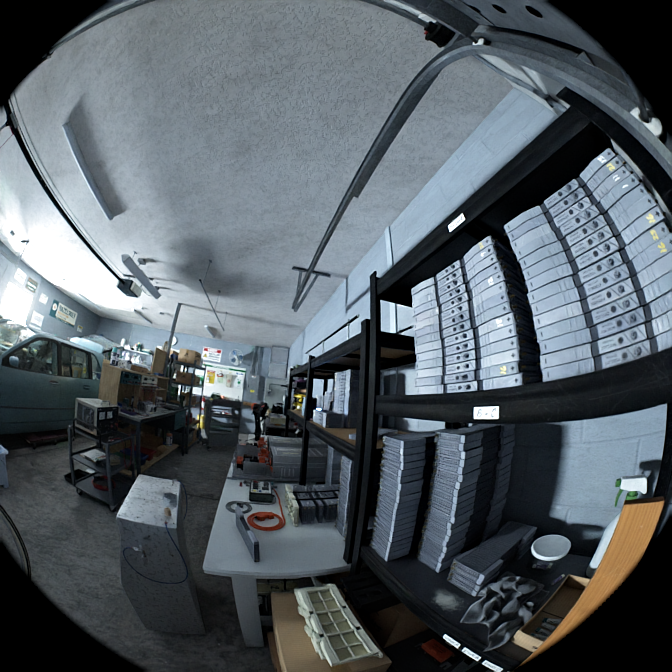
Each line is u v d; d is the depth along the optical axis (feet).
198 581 1.869
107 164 2.717
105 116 1.519
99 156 2.378
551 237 0.672
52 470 2.148
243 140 3.217
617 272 0.330
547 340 0.684
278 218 5.528
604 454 0.622
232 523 2.143
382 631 0.631
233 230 5.971
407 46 1.290
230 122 2.770
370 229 5.741
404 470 1.519
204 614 1.033
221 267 8.022
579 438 0.958
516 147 1.719
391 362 4.153
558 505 0.837
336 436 2.835
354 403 3.919
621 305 0.327
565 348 0.589
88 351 7.381
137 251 6.587
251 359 21.638
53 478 1.906
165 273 8.402
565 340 0.590
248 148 3.419
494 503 1.250
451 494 1.221
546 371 0.668
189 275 8.627
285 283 9.139
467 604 0.431
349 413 3.828
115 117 1.691
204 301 11.484
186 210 4.976
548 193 0.832
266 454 4.748
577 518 0.545
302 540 2.029
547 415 0.573
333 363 4.945
